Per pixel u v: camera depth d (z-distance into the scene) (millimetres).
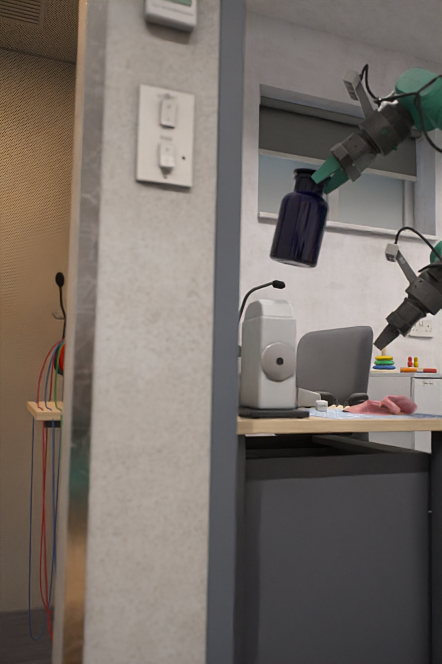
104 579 804
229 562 869
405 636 1217
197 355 875
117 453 821
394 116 1144
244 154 2554
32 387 2015
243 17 935
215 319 885
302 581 1137
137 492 828
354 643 1171
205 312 884
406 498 1239
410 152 3021
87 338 813
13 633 1790
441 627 1204
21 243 2031
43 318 2043
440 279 1255
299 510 1144
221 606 860
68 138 2114
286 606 1121
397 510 1229
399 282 2820
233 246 903
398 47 2869
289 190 2845
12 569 1956
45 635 1781
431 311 1280
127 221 848
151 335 850
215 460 871
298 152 2769
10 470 1972
